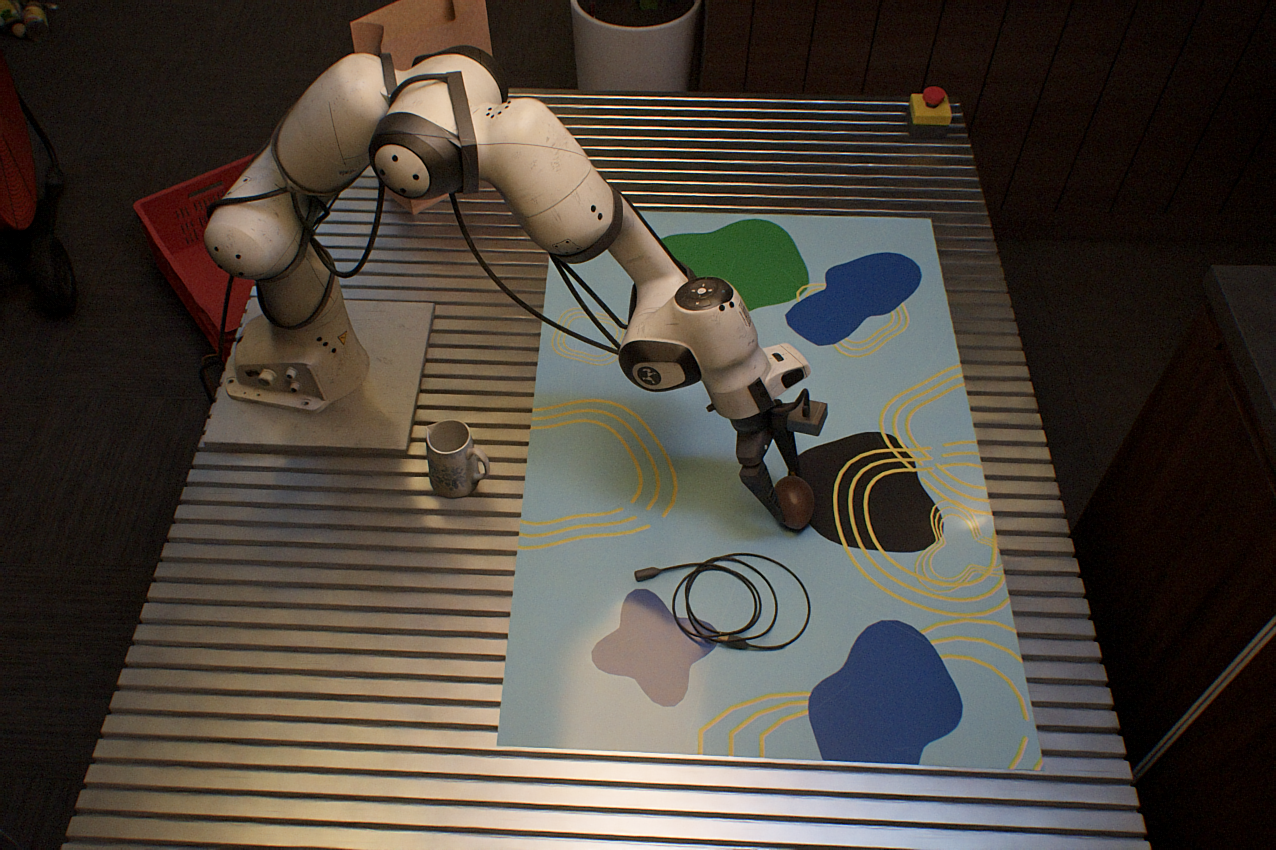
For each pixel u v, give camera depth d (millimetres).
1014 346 1819
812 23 2732
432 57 1333
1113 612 2147
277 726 1425
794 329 1846
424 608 1530
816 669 1465
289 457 1694
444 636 1515
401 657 1484
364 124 1309
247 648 1507
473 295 1906
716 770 1382
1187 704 1859
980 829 1345
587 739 1408
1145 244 3205
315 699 1460
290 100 3685
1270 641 1626
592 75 2961
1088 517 2273
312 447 1691
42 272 2924
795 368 1440
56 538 2621
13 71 3807
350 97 1290
